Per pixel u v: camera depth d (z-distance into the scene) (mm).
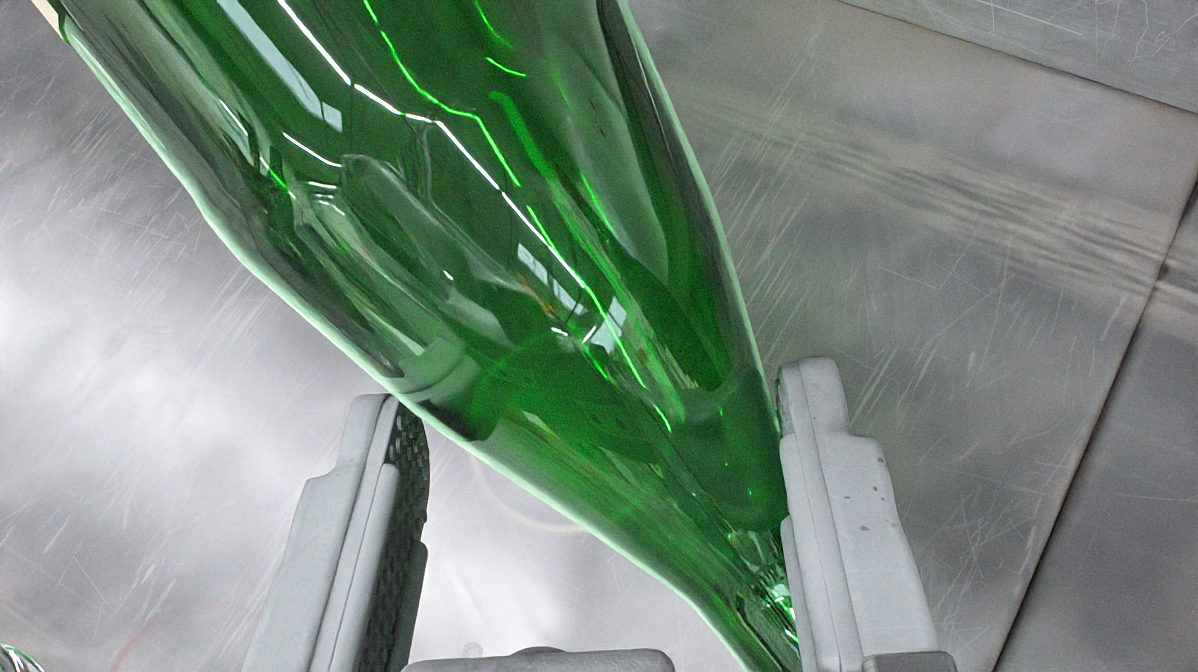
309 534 172
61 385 352
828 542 156
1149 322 296
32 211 382
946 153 325
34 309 366
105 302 362
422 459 208
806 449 173
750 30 355
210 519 325
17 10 421
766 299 318
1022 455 288
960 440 292
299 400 334
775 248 324
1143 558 273
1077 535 278
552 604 296
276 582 164
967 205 318
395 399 199
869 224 321
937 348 303
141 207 374
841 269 317
